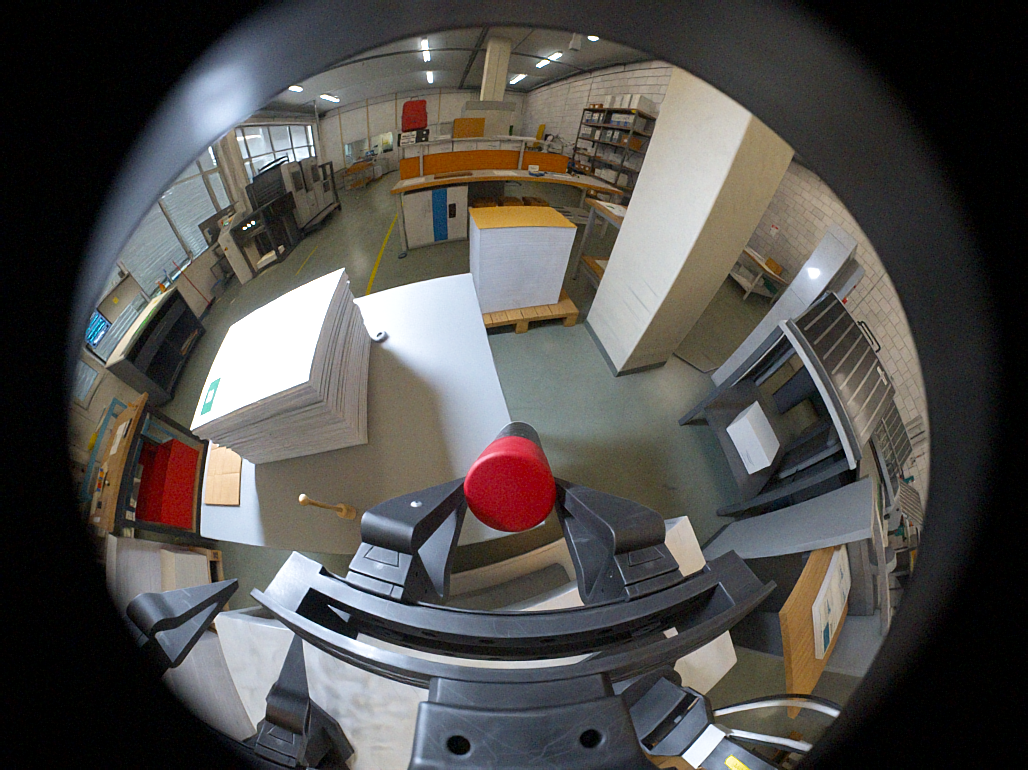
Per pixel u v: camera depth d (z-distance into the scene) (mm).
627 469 1175
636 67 1288
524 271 1252
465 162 1698
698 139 393
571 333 1610
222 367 130
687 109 328
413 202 1563
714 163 408
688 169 520
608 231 2878
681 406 1439
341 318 260
